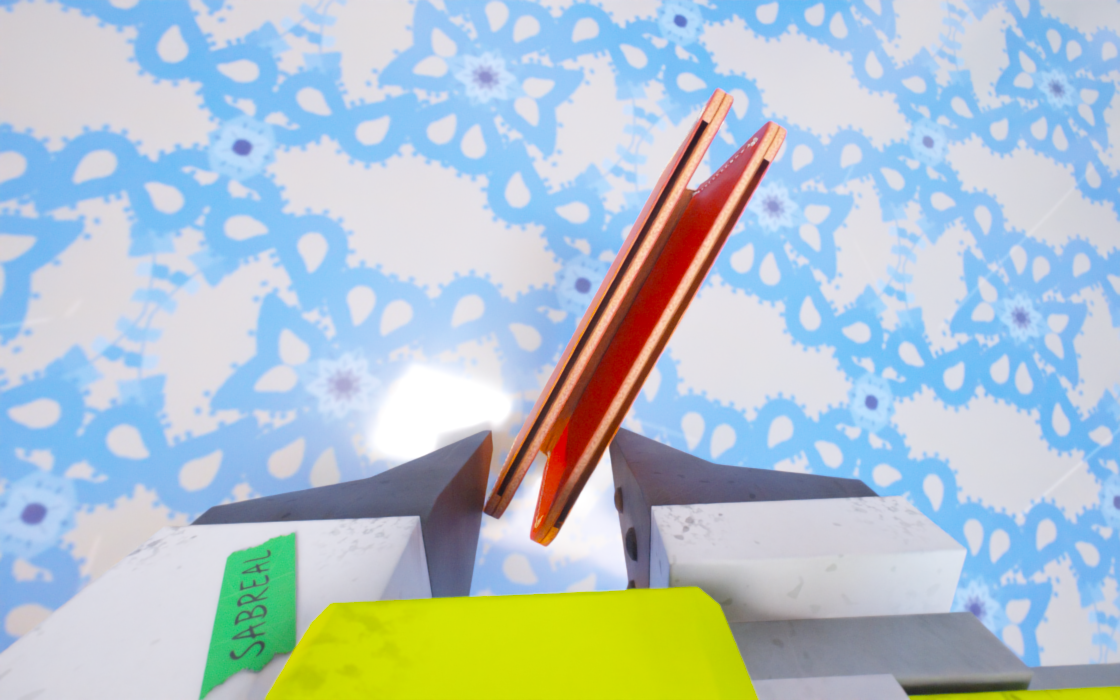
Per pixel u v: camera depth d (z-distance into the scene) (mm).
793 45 286
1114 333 298
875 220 277
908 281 275
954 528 256
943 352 272
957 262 284
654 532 63
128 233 205
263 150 221
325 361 212
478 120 242
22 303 194
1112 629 265
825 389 255
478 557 211
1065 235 302
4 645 177
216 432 200
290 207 219
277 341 209
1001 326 282
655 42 268
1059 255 299
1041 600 259
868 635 54
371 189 227
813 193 272
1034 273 293
